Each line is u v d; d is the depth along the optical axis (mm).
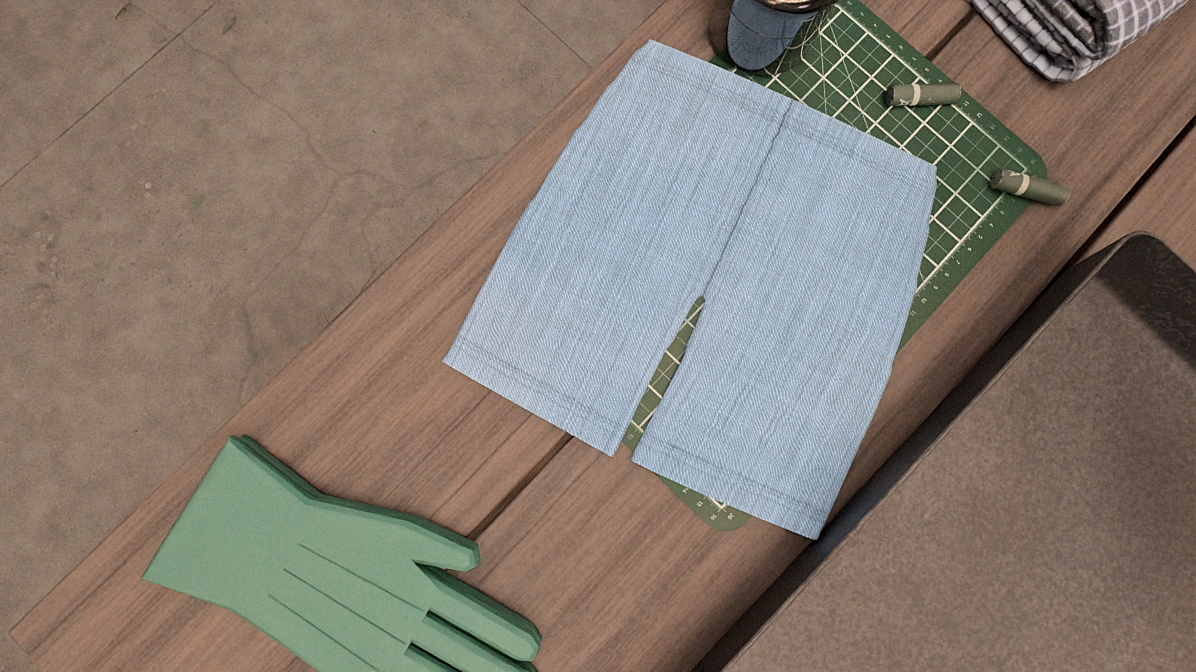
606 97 478
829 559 379
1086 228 474
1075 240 473
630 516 438
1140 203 478
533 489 439
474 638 412
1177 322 441
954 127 481
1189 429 452
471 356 448
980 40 494
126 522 430
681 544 436
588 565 433
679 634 428
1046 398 453
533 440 444
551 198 464
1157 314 447
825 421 445
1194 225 476
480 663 395
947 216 471
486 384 446
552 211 462
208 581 398
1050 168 480
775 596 399
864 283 459
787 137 474
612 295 452
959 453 446
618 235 459
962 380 456
